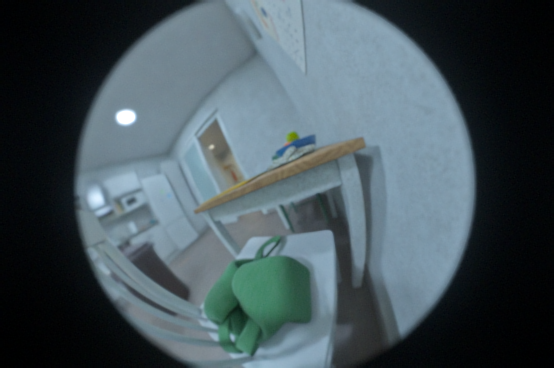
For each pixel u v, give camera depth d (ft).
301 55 0.647
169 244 4.691
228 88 4.284
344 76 0.418
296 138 1.631
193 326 0.263
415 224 0.281
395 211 0.464
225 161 17.393
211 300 0.440
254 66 3.534
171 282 1.619
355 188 0.680
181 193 6.851
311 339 0.240
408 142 0.249
